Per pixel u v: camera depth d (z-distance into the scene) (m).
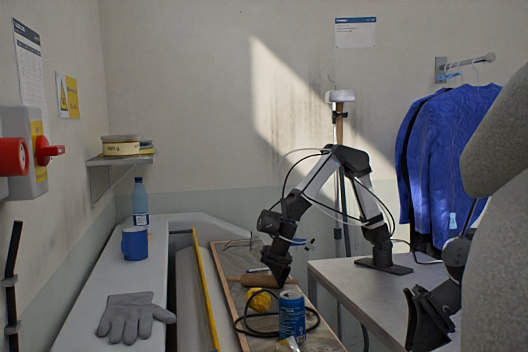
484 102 2.409
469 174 0.548
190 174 2.611
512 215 0.430
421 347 1.056
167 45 2.529
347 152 1.668
